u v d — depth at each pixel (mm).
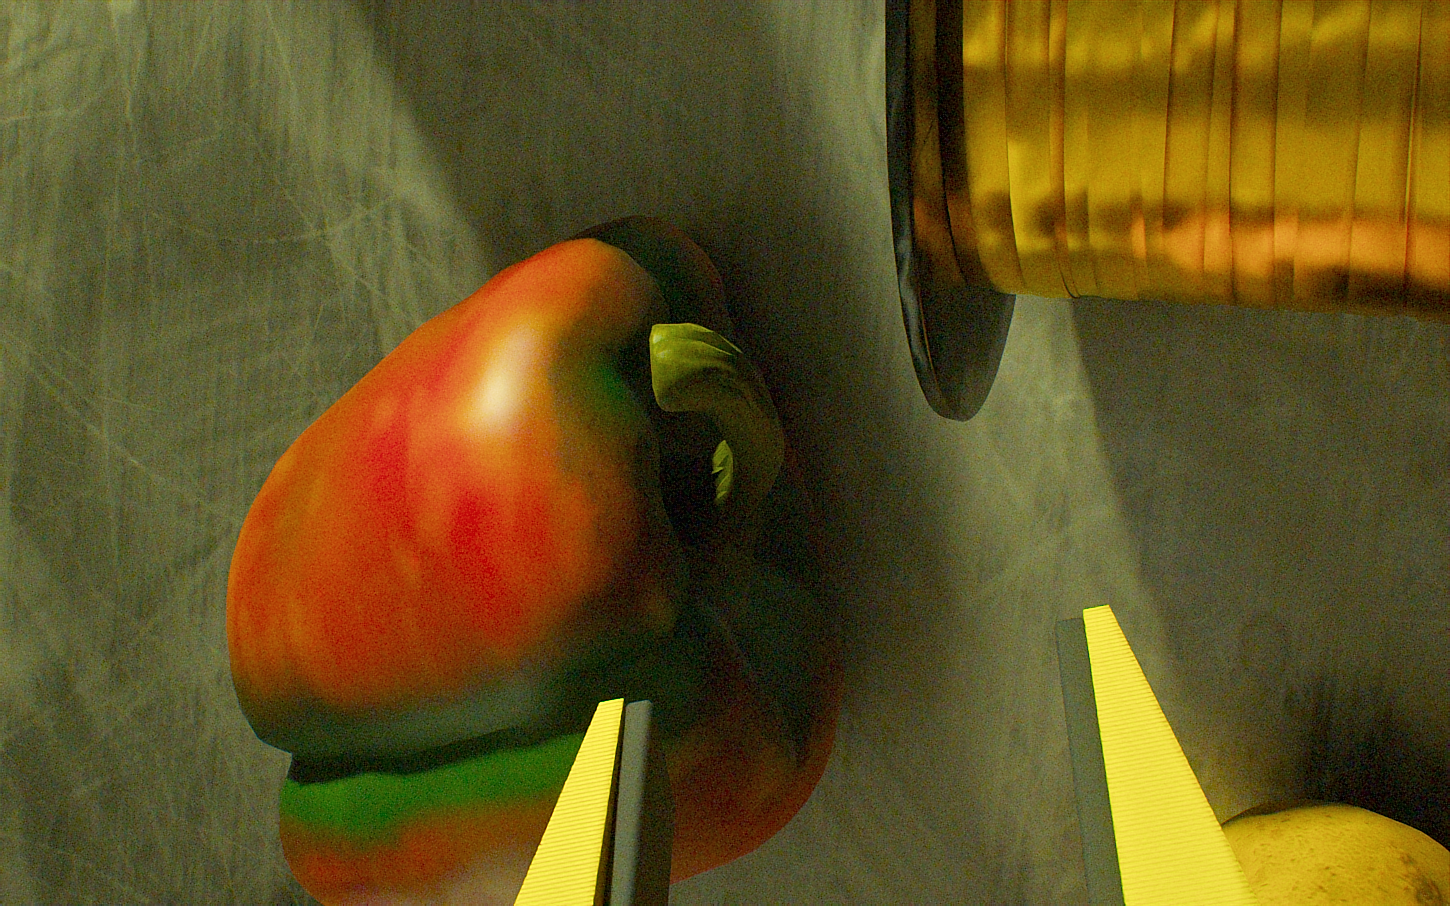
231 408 378
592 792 138
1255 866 280
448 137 361
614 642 285
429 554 286
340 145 367
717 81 345
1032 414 333
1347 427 318
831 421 343
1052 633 335
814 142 340
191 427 381
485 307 293
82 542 391
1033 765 337
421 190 363
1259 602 324
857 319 341
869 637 344
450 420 286
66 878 398
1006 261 270
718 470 297
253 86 372
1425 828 319
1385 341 315
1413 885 273
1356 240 251
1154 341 326
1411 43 239
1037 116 254
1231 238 257
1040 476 333
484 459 282
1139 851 121
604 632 283
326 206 369
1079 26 250
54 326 389
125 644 389
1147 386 327
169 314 381
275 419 376
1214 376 323
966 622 339
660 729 290
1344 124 244
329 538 298
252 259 375
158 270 381
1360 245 252
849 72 338
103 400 387
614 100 351
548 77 354
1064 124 254
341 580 296
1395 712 319
